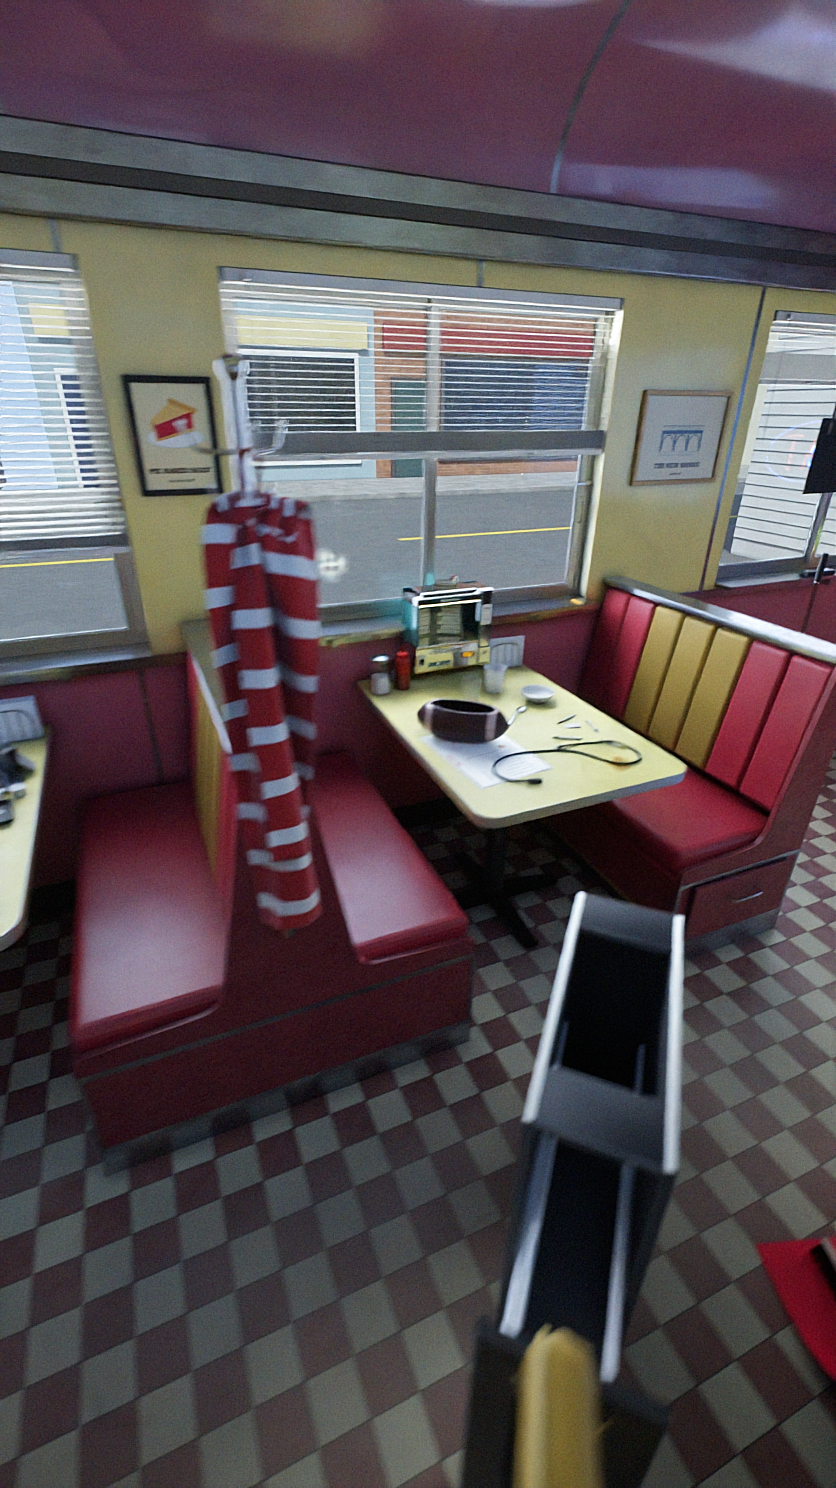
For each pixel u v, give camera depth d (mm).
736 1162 1652
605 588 2812
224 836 1581
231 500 1035
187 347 1871
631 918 1252
